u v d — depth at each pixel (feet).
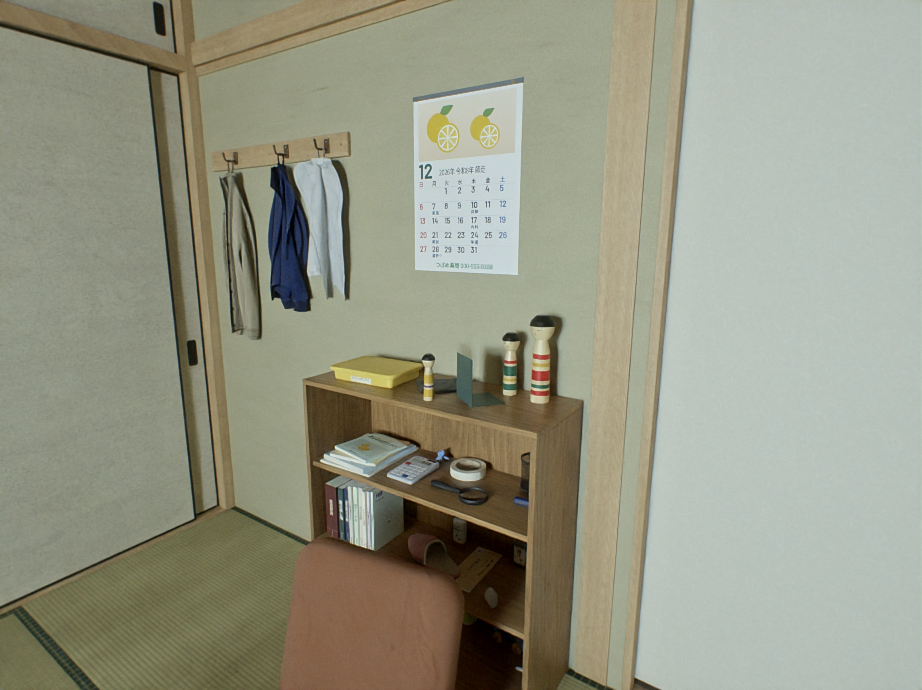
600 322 4.459
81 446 6.479
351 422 5.905
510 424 4.030
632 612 4.711
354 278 6.045
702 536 4.438
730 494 4.256
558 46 4.298
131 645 5.473
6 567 5.974
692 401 4.305
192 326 7.603
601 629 4.942
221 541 7.367
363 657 3.771
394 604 3.694
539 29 4.364
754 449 4.102
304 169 5.960
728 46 3.766
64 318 6.173
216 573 6.662
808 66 3.530
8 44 5.472
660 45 3.876
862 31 3.348
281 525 7.715
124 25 6.433
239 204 6.766
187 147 7.211
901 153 3.338
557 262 4.611
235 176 6.745
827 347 3.726
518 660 5.133
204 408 7.909
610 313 4.398
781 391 3.932
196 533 7.562
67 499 6.416
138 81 6.549
